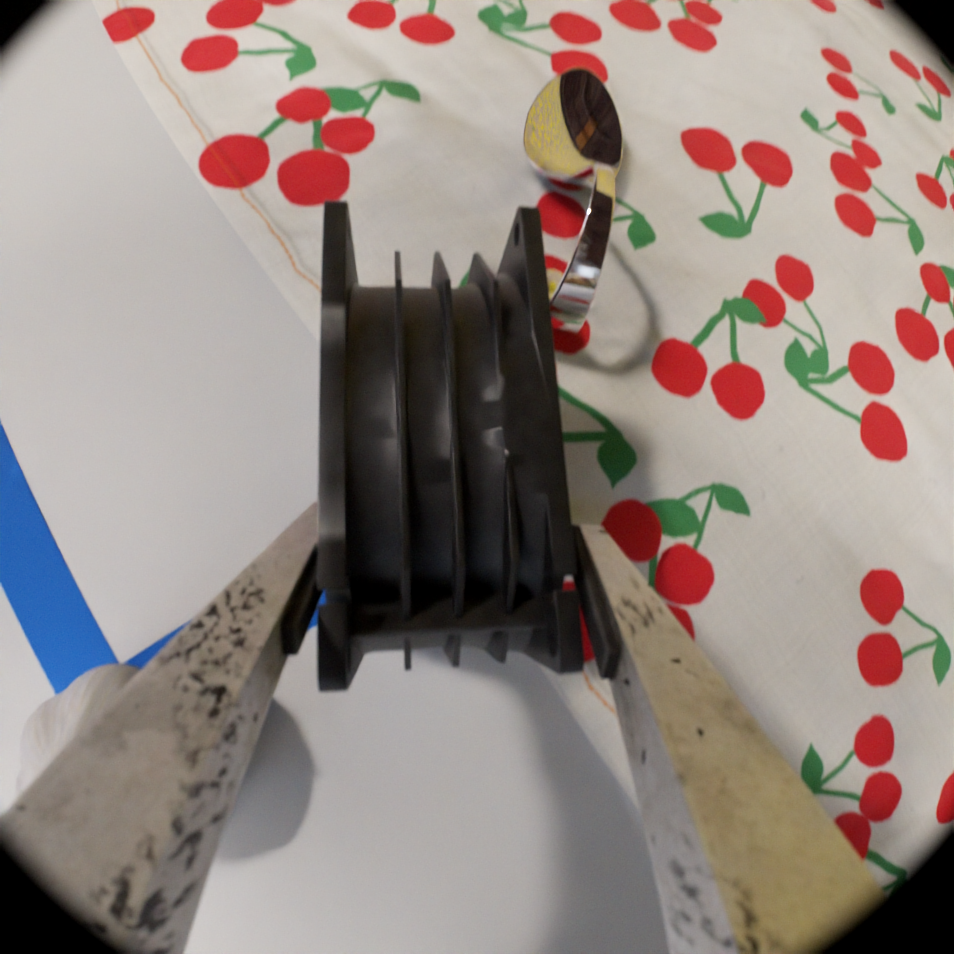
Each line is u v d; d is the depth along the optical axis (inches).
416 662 5.88
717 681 2.44
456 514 3.12
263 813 5.28
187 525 5.90
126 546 5.75
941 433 7.61
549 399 3.37
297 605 2.81
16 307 6.22
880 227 8.48
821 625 6.58
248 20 7.80
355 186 7.23
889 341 7.88
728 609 6.47
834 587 6.73
